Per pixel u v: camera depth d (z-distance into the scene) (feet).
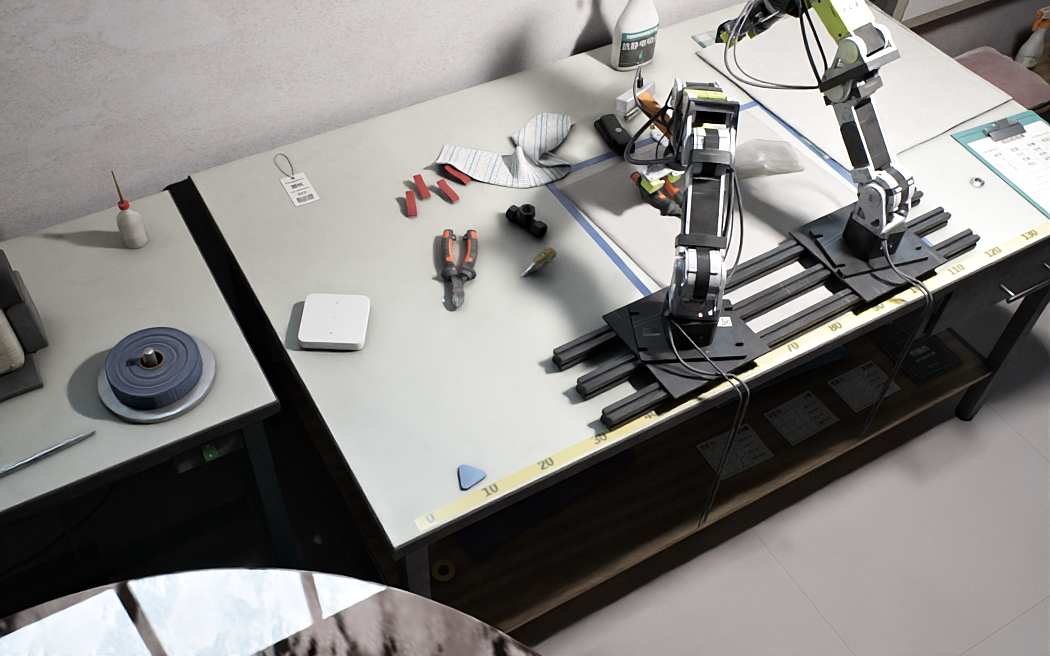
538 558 6.867
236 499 7.513
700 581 7.534
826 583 7.554
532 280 5.926
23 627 4.590
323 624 4.641
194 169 6.599
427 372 5.441
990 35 10.557
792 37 7.691
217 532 7.690
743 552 7.707
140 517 7.757
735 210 6.383
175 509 7.813
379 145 6.721
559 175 6.548
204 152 6.548
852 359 8.138
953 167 6.742
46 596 6.956
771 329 5.586
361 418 5.225
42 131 5.875
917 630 7.324
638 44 7.220
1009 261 6.255
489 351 5.553
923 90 7.276
